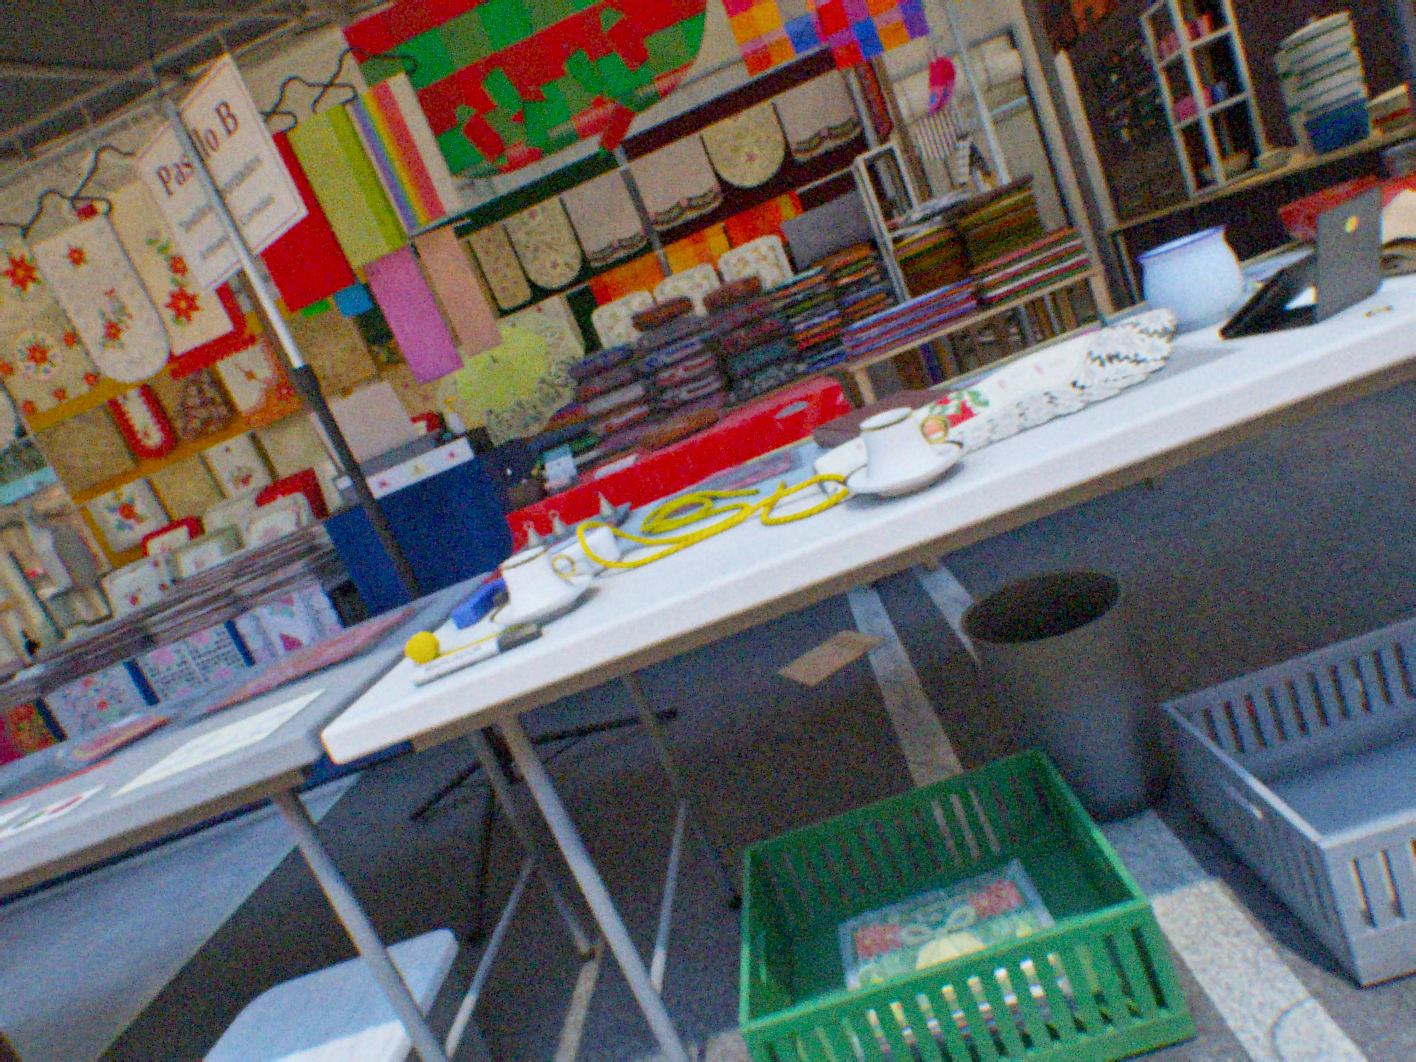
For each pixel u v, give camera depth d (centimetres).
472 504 287.1
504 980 154.6
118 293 308.4
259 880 249.8
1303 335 74.7
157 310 310.4
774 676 242.5
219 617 307.2
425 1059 101.1
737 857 162.5
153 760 100.3
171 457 533.7
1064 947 90.8
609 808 204.2
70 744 146.2
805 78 471.8
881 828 153.1
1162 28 478.0
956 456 74.9
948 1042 94.1
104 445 523.0
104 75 428.6
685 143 472.0
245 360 508.0
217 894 252.6
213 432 529.1
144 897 276.2
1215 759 108.0
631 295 487.7
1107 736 126.1
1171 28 477.9
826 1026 94.2
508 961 159.9
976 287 262.8
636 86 290.3
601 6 285.0
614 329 482.6
